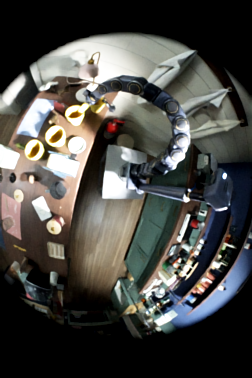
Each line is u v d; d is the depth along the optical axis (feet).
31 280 0.879
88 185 4.532
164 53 0.486
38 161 1.315
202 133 2.047
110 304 5.663
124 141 3.729
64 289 1.487
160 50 0.441
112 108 0.995
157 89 0.510
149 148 4.960
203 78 0.664
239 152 1.844
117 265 5.488
